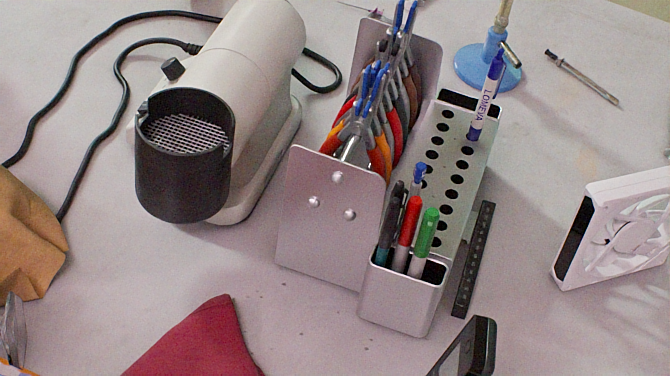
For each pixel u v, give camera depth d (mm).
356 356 882
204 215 875
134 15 1135
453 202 905
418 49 956
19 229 848
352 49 1153
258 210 977
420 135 956
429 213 803
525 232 1003
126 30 1126
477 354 708
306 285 926
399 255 850
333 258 905
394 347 894
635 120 1138
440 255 861
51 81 1057
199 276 917
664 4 2666
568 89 1158
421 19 1206
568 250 932
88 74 1071
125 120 1033
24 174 968
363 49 976
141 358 829
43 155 987
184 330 854
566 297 956
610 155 1094
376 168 881
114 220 946
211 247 940
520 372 893
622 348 924
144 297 893
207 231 952
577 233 914
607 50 1218
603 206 875
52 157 987
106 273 905
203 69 893
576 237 916
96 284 895
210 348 850
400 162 991
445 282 880
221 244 944
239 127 877
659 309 960
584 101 1148
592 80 1175
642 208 927
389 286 863
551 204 1033
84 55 1090
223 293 908
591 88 1165
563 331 929
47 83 1055
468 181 925
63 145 1000
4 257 855
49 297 879
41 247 859
